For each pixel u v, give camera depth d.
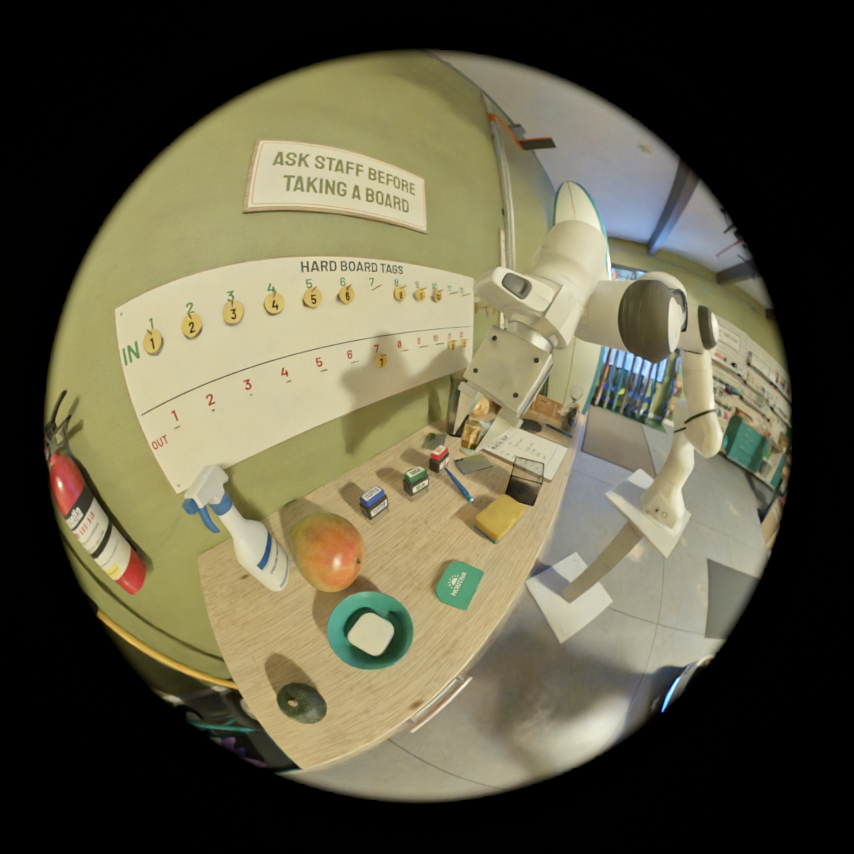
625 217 1.179
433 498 0.510
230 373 0.303
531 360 0.205
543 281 0.178
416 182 0.401
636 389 2.399
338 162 0.244
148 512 0.199
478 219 0.657
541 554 1.135
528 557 0.349
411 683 0.172
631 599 0.651
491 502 0.487
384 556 0.377
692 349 0.225
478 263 0.752
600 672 0.359
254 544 0.253
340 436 0.556
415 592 0.312
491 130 0.435
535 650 0.624
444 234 0.570
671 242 0.951
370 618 0.251
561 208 1.062
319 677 0.163
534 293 0.178
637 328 0.141
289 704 0.088
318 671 0.172
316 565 0.263
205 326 0.238
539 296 0.178
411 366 0.651
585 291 0.174
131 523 0.156
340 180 0.278
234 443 0.341
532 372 0.205
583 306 0.180
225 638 0.165
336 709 0.118
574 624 0.675
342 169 0.262
